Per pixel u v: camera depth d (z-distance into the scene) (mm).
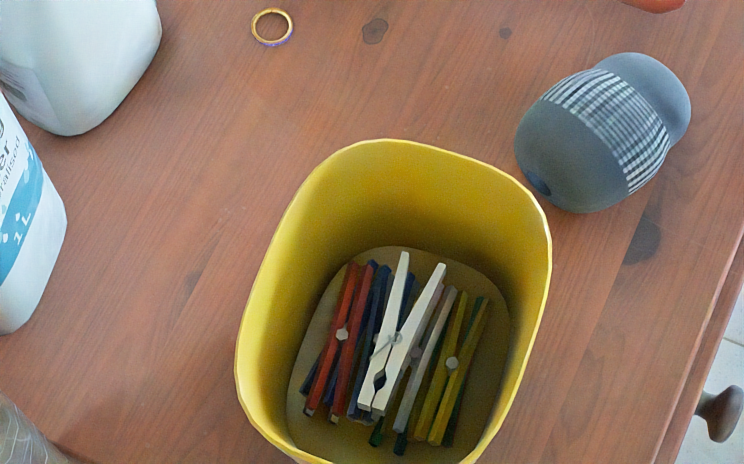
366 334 705
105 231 735
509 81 759
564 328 707
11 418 267
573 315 709
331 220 679
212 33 776
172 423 696
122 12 709
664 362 699
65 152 752
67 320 717
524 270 666
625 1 747
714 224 725
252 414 601
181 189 742
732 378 1570
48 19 664
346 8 778
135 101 762
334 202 669
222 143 751
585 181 688
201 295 720
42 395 703
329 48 770
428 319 677
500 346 700
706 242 721
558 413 691
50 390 704
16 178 649
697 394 708
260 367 644
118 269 727
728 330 1590
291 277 662
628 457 682
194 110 759
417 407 669
